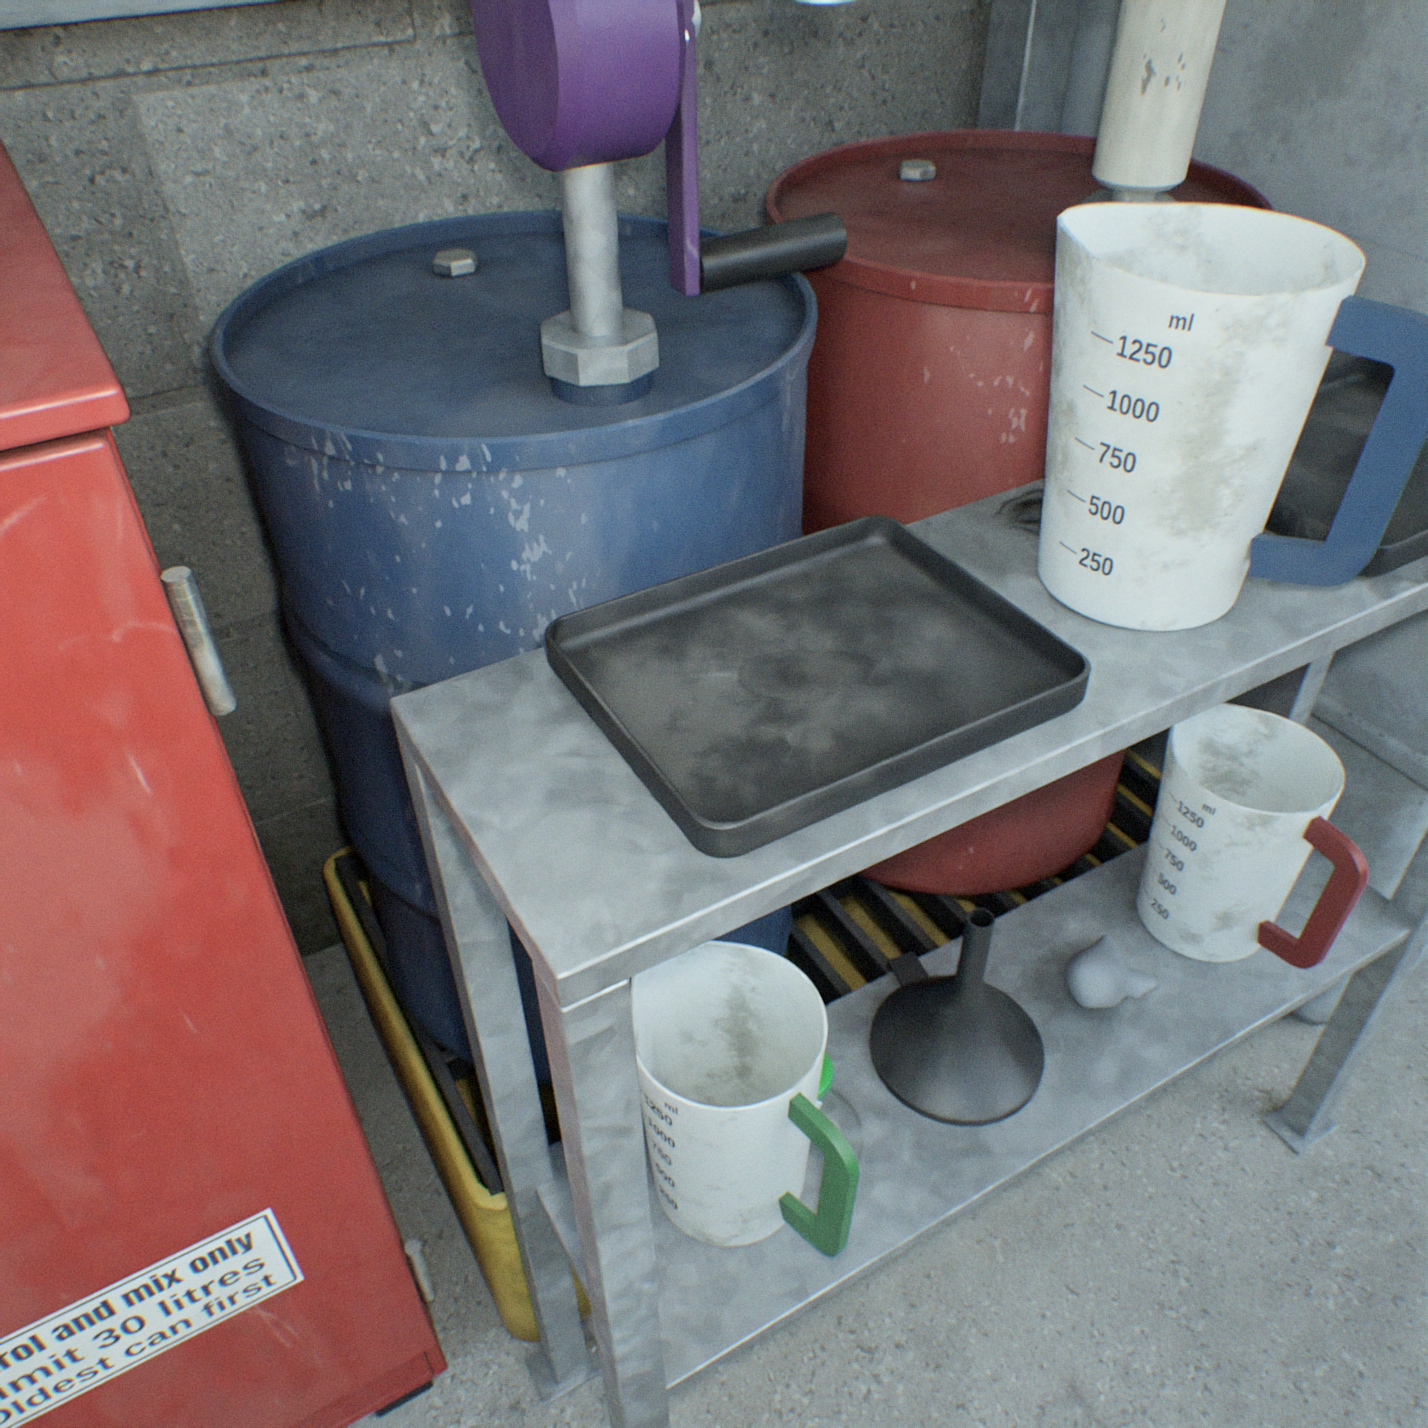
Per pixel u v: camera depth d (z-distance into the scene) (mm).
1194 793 886
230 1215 716
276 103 898
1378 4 875
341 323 768
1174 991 952
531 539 656
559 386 664
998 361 804
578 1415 1012
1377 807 1105
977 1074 859
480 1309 1081
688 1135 709
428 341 743
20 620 461
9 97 819
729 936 945
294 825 1276
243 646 1131
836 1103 880
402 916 923
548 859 496
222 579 1083
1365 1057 1268
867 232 887
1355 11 890
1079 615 623
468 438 613
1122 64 750
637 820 512
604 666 589
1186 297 500
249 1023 638
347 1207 770
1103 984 912
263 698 1172
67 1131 615
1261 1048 1278
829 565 656
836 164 1016
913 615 619
